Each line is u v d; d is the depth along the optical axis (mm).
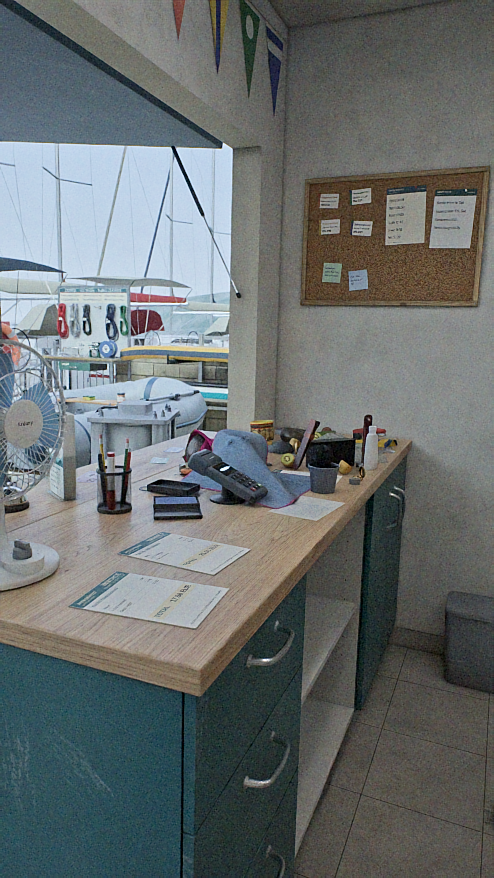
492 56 2224
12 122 2432
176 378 8108
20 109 2225
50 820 954
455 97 2287
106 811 907
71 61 1673
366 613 1981
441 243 2369
